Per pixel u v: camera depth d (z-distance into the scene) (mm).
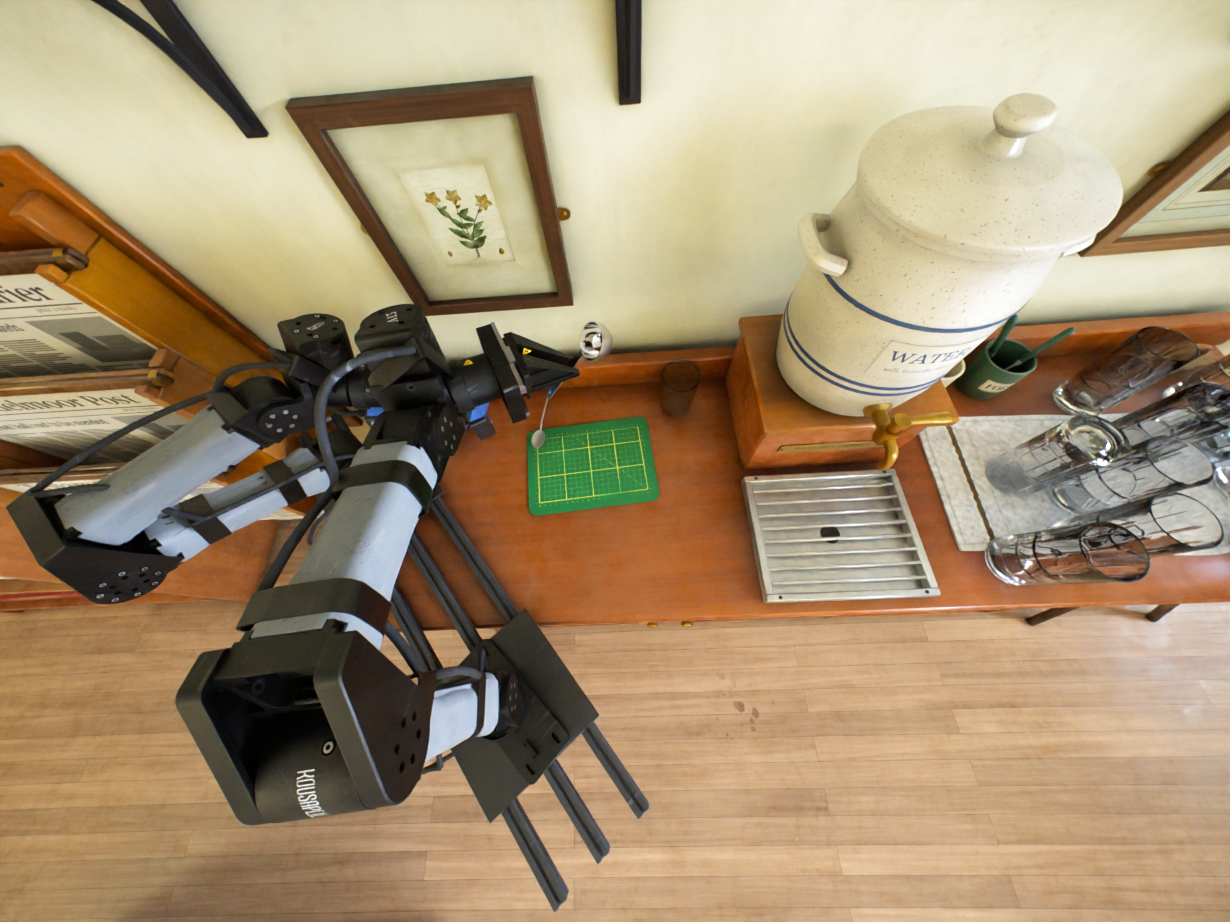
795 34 405
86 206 523
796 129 479
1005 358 763
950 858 1154
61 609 1619
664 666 1399
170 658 1514
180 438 478
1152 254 660
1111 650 1340
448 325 747
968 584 648
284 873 1231
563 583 688
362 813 1280
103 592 471
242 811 233
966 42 415
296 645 226
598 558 702
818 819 1205
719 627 1439
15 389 608
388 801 236
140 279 595
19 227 541
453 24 390
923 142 372
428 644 653
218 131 463
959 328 402
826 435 634
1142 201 559
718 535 706
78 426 721
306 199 534
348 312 712
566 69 422
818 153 504
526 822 545
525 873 1195
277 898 1209
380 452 352
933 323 400
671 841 1205
